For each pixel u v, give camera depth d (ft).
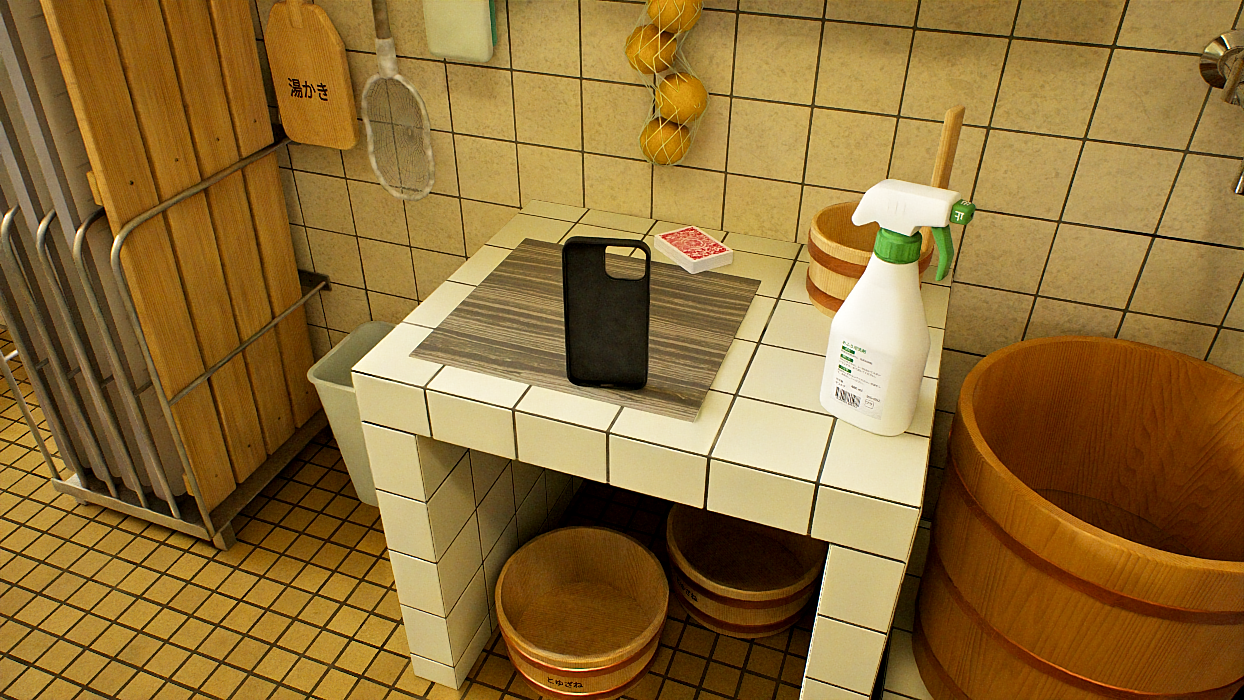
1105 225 3.350
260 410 4.824
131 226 3.658
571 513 4.877
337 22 4.059
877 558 2.671
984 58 3.188
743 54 3.486
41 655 4.118
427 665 3.935
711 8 3.438
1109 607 2.694
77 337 3.995
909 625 3.860
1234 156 3.078
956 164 3.423
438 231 4.506
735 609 4.048
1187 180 3.168
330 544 4.684
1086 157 3.245
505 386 2.976
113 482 4.611
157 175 3.768
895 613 3.914
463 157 4.211
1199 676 2.791
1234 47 2.867
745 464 2.663
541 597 4.338
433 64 4.000
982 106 3.277
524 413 2.876
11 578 4.491
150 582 4.472
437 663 3.898
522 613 4.247
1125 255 3.382
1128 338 3.548
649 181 3.931
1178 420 3.432
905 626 3.855
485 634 4.130
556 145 4.000
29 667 4.065
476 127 4.097
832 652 2.962
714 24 3.463
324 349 5.298
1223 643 2.685
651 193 3.963
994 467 2.843
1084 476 3.740
